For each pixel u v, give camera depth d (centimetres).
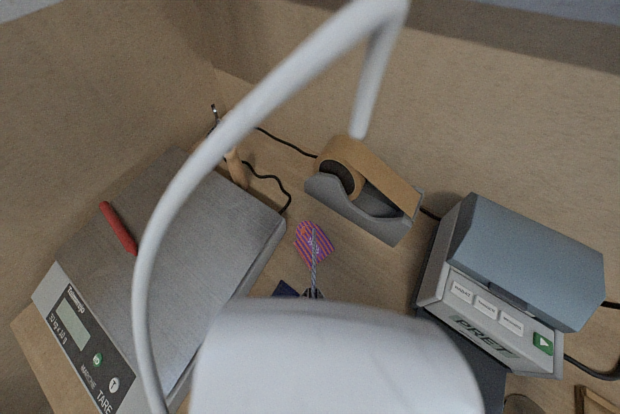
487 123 26.7
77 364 28.7
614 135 21.2
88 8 30.5
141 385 26.1
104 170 40.1
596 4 17.2
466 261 25.5
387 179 33.0
